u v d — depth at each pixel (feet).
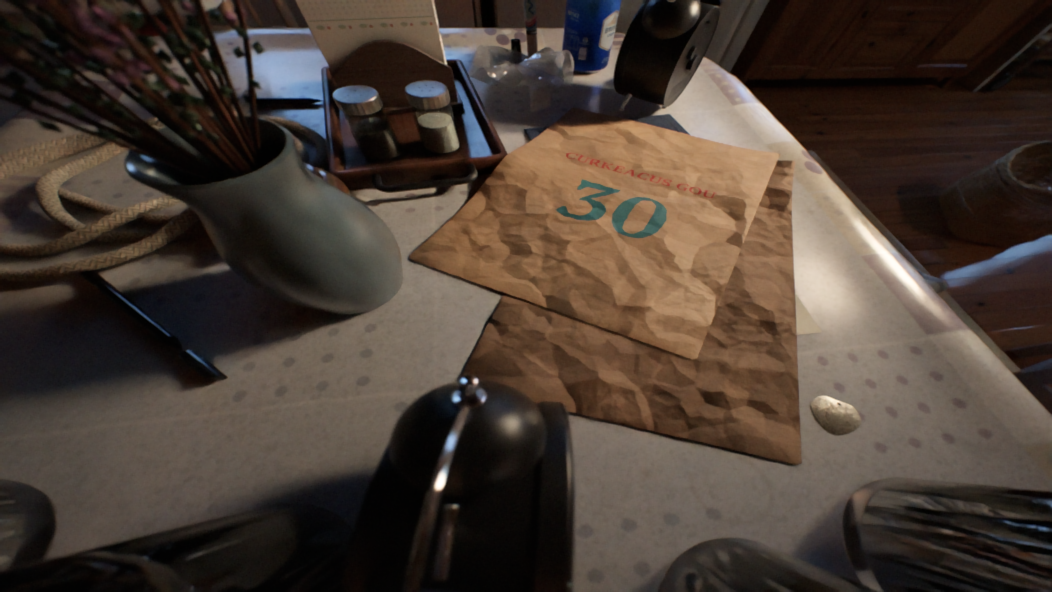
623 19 4.507
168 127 0.510
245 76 1.494
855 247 1.105
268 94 1.431
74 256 0.963
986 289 4.132
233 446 0.731
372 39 1.145
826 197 1.217
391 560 0.343
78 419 0.744
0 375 0.784
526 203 1.147
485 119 1.281
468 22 4.395
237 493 0.687
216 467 0.709
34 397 0.763
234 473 0.705
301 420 0.765
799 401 0.844
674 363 0.877
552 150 1.285
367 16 1.086
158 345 0.839
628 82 1.344
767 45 5.541
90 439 0.724
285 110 1.377
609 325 0.918
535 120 1.426
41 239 0.988
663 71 1.243
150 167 0.516
